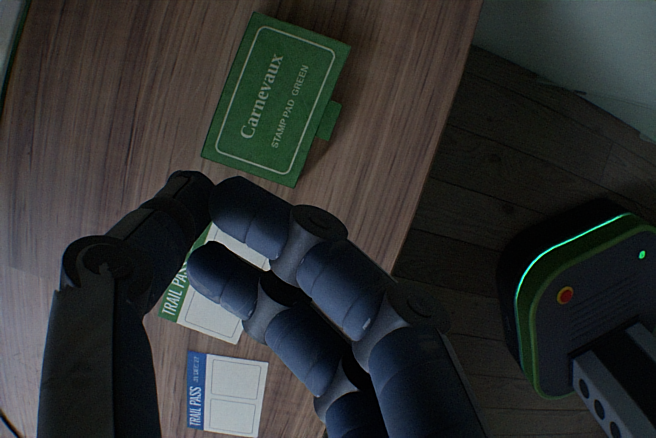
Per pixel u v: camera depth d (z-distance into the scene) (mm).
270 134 318
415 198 360
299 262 116
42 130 315
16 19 270
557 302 994
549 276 968
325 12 305
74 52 297
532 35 589
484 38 783
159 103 319
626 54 432
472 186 1149
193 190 127
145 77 311
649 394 810
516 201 1173
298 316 121
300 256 115
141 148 329
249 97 308
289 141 321
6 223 339
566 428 1557
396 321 97
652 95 551
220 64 313
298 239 114
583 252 961
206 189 132
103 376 62
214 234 357
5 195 330
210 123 328
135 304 83
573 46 534
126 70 307
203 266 127
